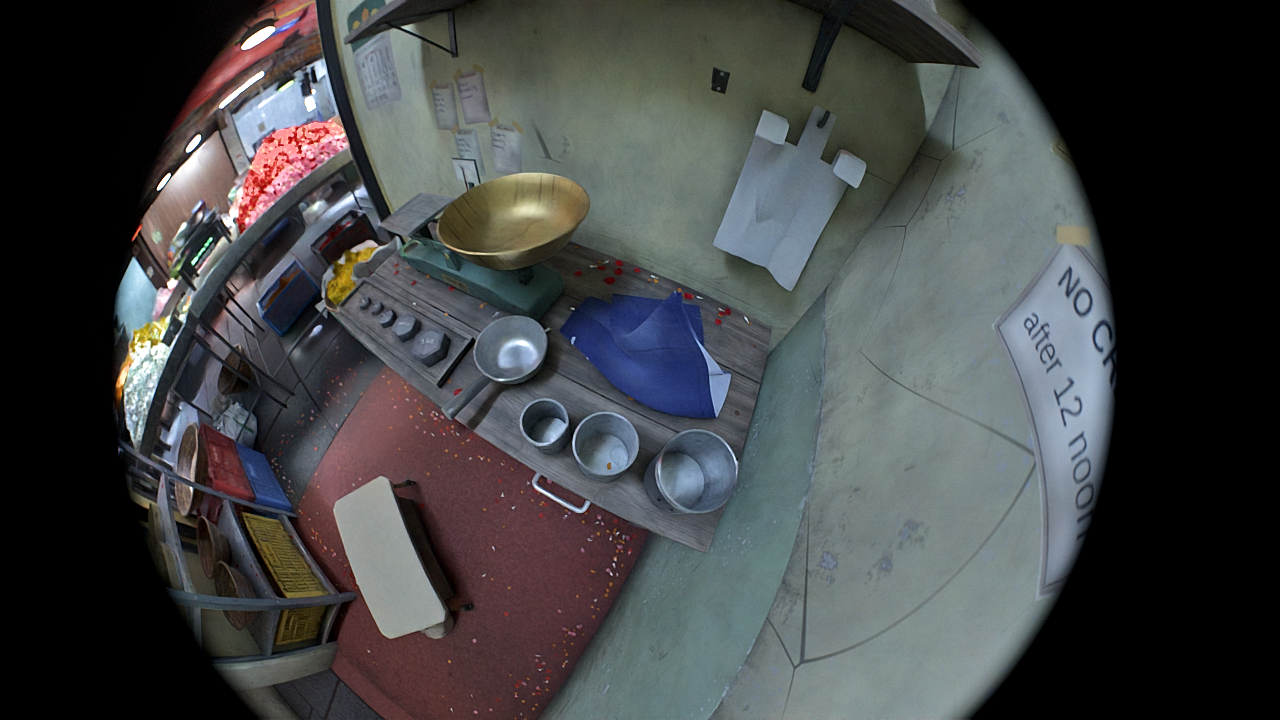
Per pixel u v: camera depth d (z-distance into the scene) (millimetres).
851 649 104
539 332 531
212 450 446
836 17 111
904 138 207
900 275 255
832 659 112
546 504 1119
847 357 347
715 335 608
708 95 334
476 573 938
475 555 977
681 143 428
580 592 948
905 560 116
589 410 506
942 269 173
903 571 112
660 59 308
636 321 595
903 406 201
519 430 478
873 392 260
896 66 126
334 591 645
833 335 412
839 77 202
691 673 259
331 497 962
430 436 1209
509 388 515
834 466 280
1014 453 57
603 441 479
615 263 696
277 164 657
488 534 1030
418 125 578
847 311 386
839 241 416
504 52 356
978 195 102
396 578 687
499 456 1204
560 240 395
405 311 574
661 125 414
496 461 1191
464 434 1235
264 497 673
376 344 537
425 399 1297
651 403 499
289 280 1349
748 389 549
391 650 646
